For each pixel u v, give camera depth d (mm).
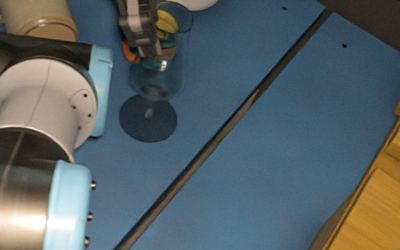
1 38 523
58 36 725
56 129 402
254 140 758
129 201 670
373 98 847
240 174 723
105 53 538
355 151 782
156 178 695
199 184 702
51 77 472
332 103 824
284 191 722
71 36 732
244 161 735
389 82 873
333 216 648
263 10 909
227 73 817
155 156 713
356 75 867
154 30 547
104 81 522
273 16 906
